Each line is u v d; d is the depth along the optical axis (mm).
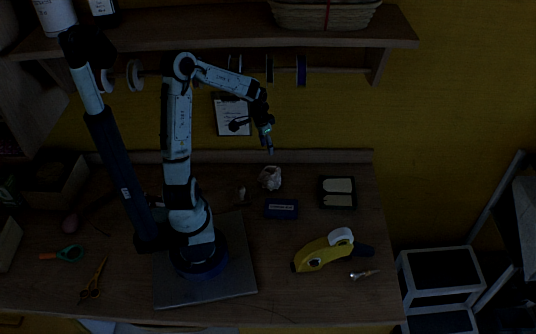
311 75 1130
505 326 1577
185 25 866
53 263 1082
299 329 1030
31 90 973
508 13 955
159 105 1211
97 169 1367
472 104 1192
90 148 1349
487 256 1848
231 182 1313
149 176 1338
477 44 1032
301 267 1035
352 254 1057
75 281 1041
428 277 1553
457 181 1471
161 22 886
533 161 1254
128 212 803
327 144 1333
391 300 998
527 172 1429
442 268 1580
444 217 1647
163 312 982
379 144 1330
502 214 1462
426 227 1702
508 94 1156
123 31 861
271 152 1147
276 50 1069
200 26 859
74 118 1244
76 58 541
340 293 1018
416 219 1656
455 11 962
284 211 1203
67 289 1022
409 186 1493
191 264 1018
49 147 1344
